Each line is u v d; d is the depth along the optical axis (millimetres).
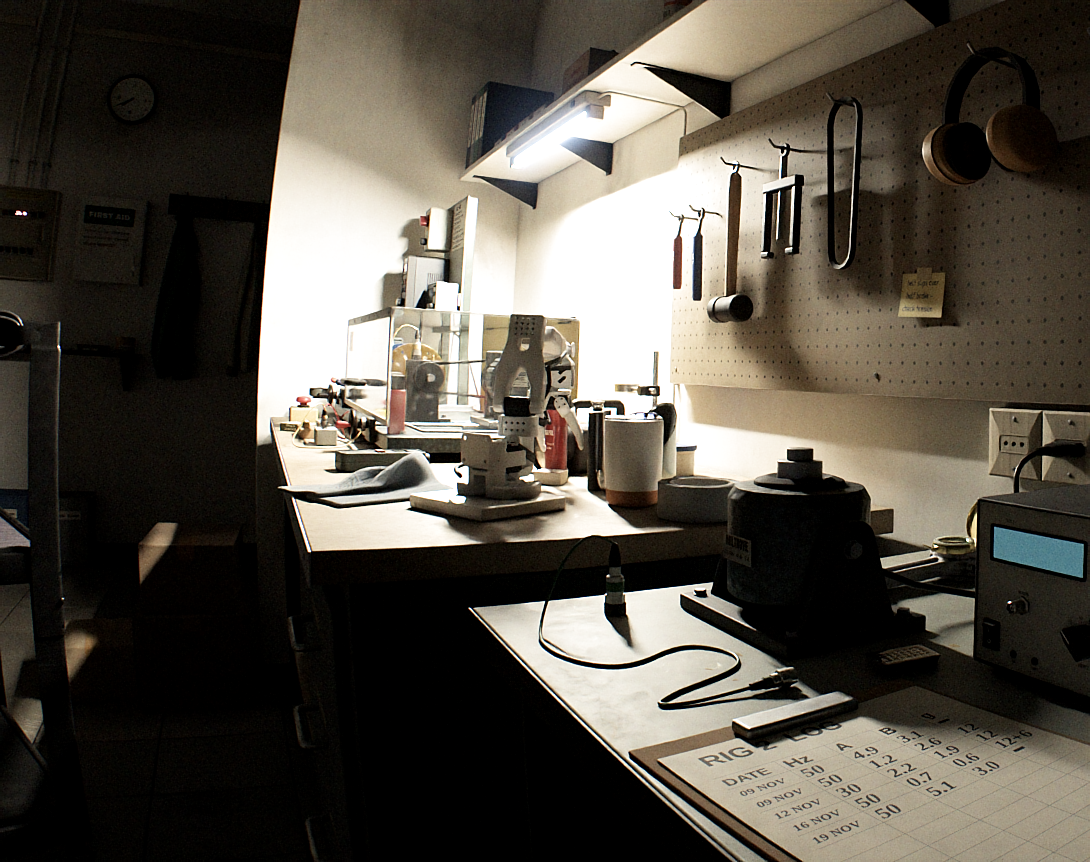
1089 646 556
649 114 1916
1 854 871
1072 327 980
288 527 2150
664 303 1859
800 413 1429
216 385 3582
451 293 2311
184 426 3467
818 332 1362
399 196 2560
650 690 580
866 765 464
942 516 1153
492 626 696
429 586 842
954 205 1146
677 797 422
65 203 3157
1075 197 990
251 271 3636
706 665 641
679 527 1016
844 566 722
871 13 1352
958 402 1148
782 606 719
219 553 2005
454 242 2436
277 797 1556
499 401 1133
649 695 570
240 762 1673
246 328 3590
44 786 1062
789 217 1451
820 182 1389
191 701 1886
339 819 878
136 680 1868
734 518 753
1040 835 381
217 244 3626
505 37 2808
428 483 1165
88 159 3232
